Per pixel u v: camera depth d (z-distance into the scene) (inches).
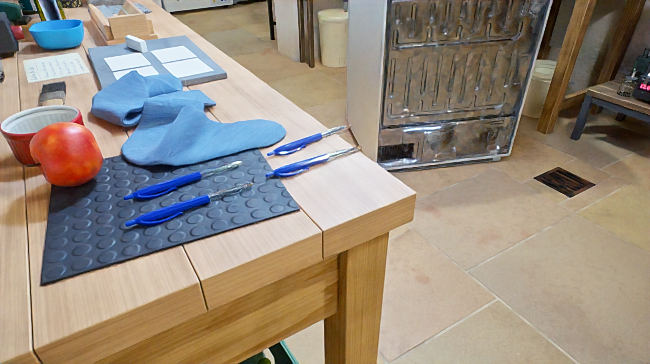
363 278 20.92
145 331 14.57
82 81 30.97
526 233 70.31
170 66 32.02
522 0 70.34
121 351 15.87
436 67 74.02
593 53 106.21
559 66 91.11
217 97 28.33
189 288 14.68
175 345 17.20
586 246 67.63
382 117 77.87
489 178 83.99
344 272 20.27
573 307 57.76
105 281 14.83
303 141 22.51
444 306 58.01
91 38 40.33
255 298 18.38
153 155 20.67
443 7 68.43
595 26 103.99
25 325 13.37
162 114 24.18
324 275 20.18
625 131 99.62
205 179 19.88
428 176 84.81
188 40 37.93
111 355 15.71
